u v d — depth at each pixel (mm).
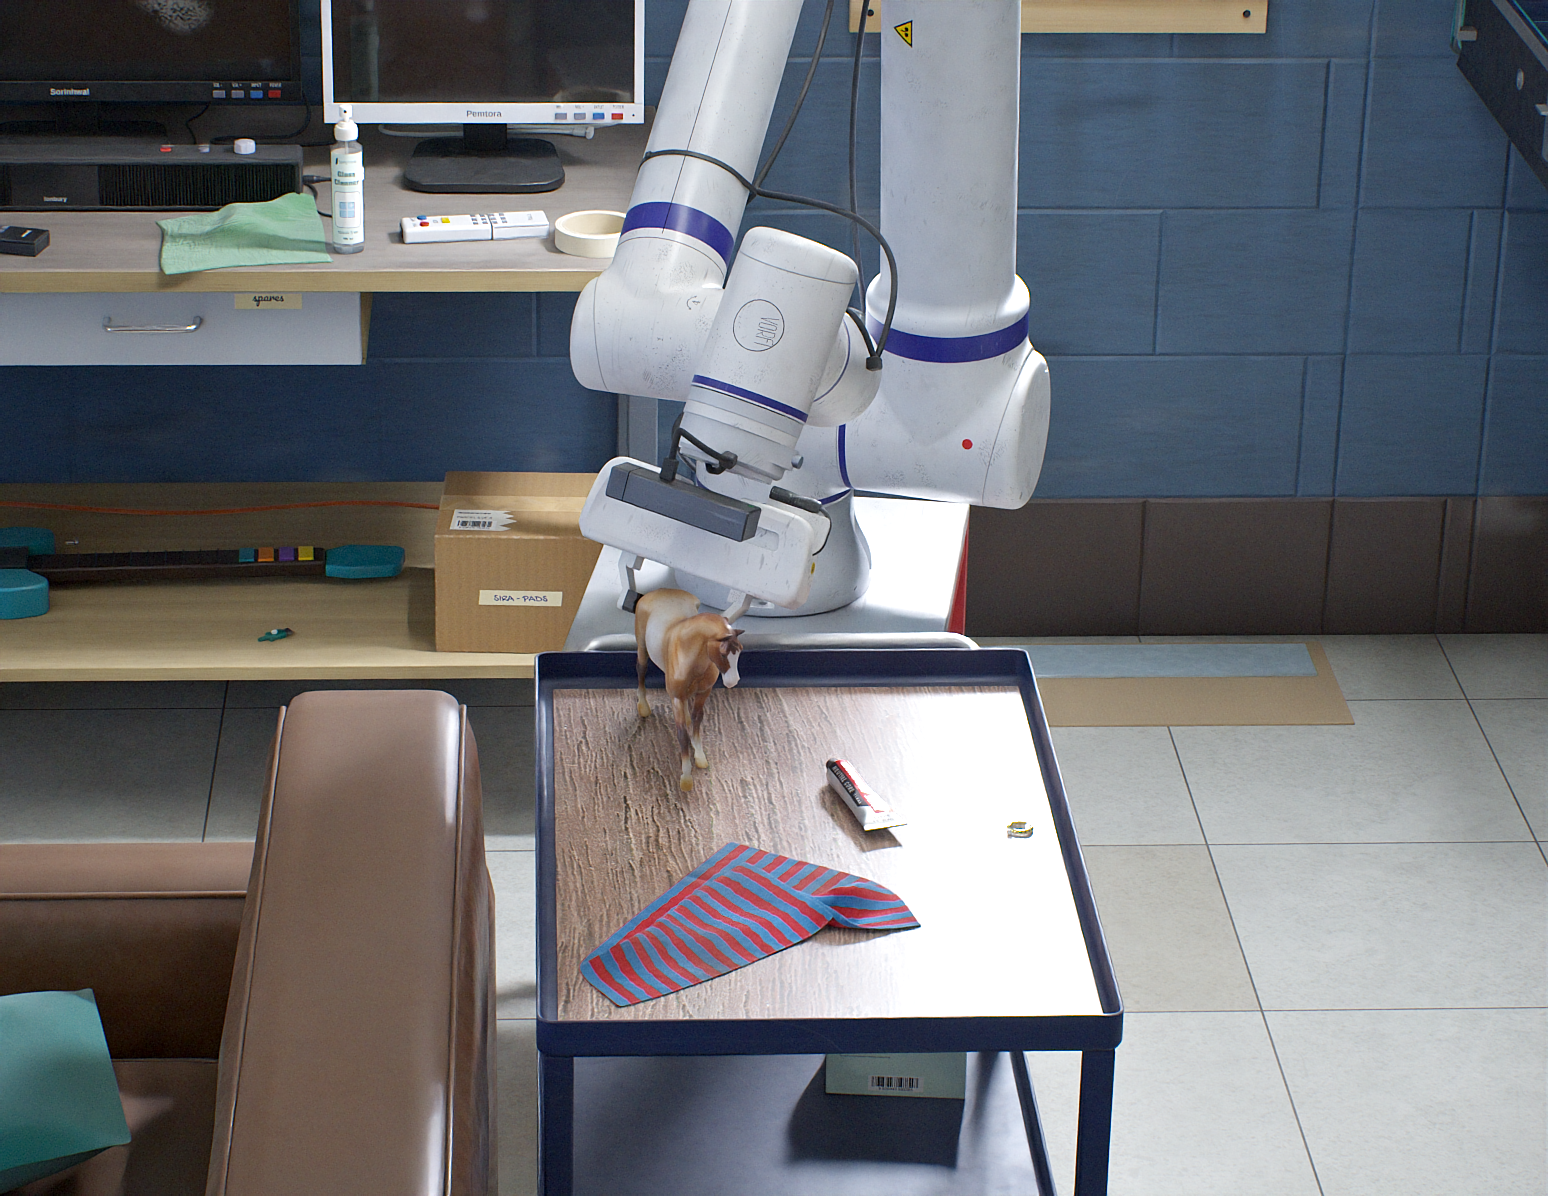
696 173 3547
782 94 5135
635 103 4821
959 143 3815
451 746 3372
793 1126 3471
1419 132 5199
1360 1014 4546
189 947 3567
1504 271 5282
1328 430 5358
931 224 3858
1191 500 5389
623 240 3543
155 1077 3533
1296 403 5341
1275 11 5125
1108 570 5423
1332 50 5150
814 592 4059
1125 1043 4479
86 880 3568
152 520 5158
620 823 3250
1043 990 3015
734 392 3331
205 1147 3436
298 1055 2900
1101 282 5258
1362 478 5389
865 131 5161
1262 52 5146
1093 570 5422
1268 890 4811
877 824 3232
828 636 3551
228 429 5277
